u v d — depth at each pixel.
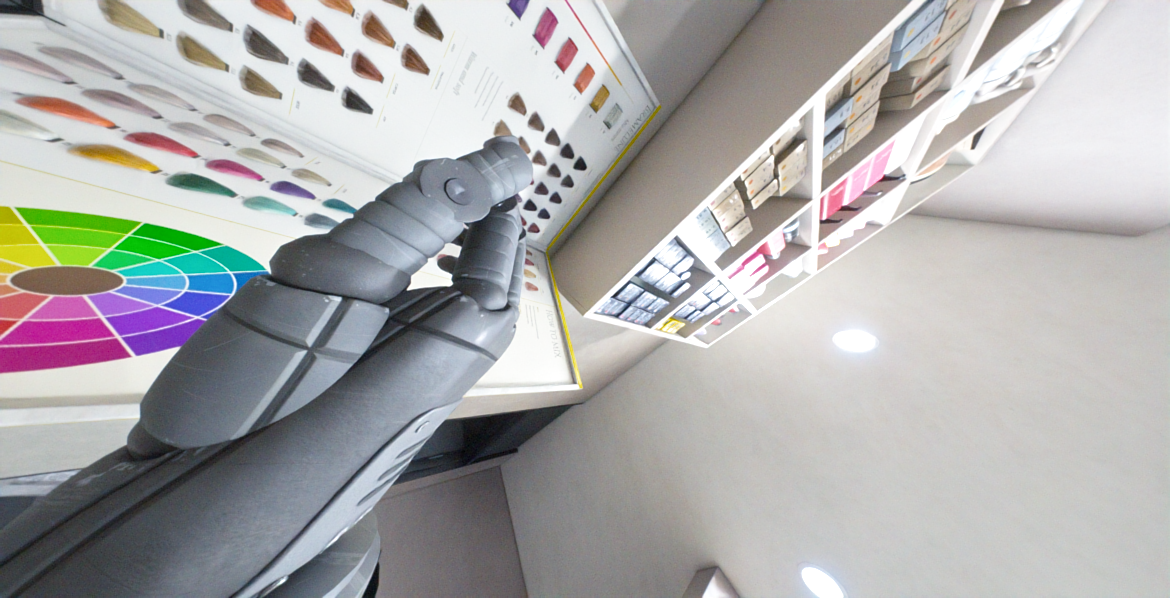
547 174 0.400
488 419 2.464
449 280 0.280
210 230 0.165
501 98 0.310
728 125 0.340
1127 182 0.506
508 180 0.050
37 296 0.109
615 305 0.455
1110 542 0.505
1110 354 0.564
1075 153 0.506
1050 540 0.544
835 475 0.788
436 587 1.310
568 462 1.577
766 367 1.011
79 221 0.130
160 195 0.159
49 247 0.119
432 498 1.651
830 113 0.316
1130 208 0.542
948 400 0.691
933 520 0.647
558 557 1.396
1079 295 0.611
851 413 0.808
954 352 0.710
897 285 0.832
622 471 1.299
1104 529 0.512
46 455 0.461
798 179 0.388
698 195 0.336
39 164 0.133
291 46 0.225
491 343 0.054
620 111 0.374
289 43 0.224
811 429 0.861
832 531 0.755
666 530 1.067
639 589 1.064
